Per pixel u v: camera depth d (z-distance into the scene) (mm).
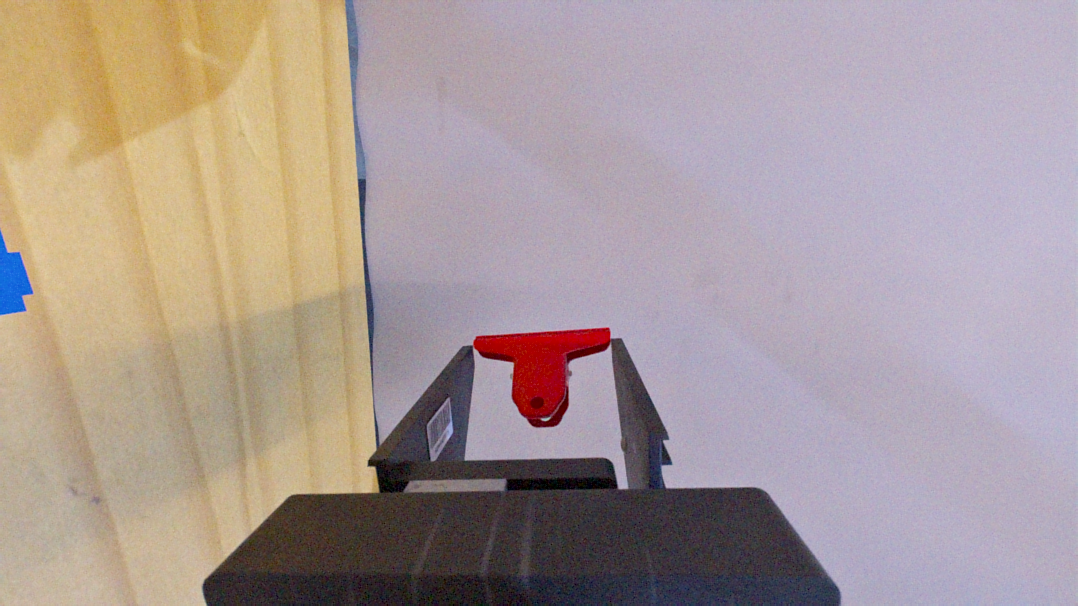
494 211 287
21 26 153
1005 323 193
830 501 243
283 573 59
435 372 342
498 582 57
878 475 231
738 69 210
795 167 210
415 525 67
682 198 237
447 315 326
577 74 241
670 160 233
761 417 249
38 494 176
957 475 216
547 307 286
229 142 227
